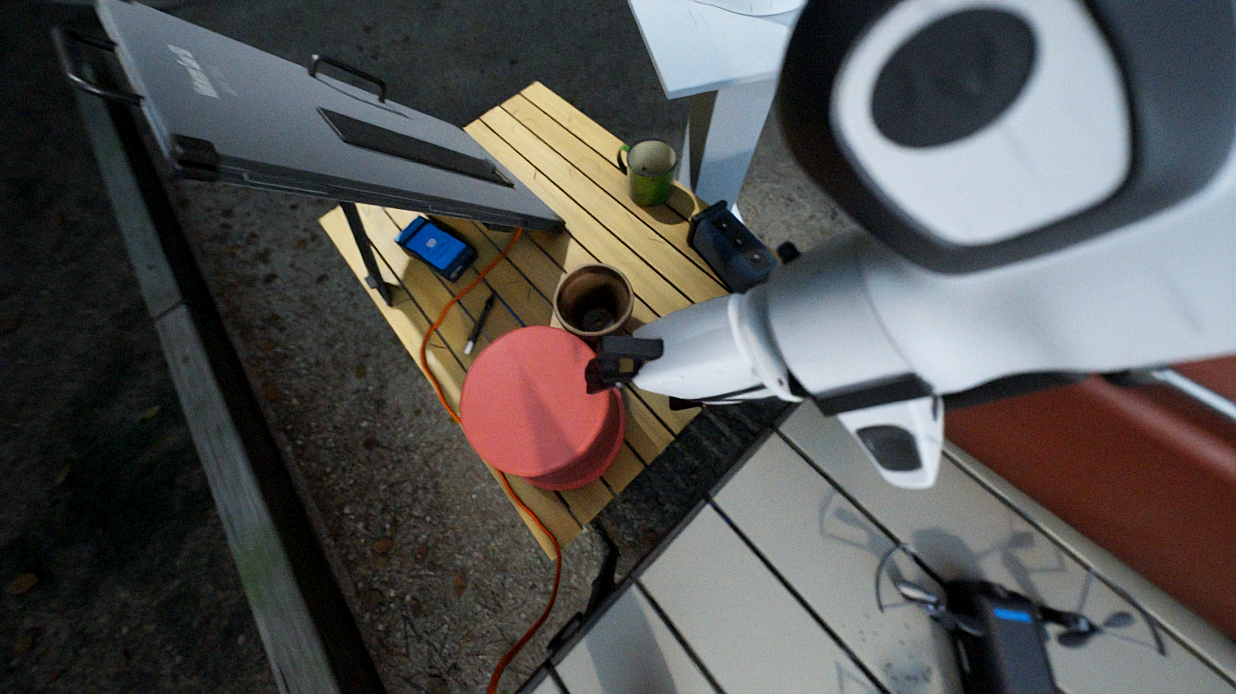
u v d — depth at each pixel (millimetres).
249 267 1309
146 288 1174
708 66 435
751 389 246
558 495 511
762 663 221
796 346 181
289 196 1444
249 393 1103
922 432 172
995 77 90
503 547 889
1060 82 85
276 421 1066
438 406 1046
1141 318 107
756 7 460
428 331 620
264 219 1400
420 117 690
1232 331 101
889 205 115
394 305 654
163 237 1293
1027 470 221
